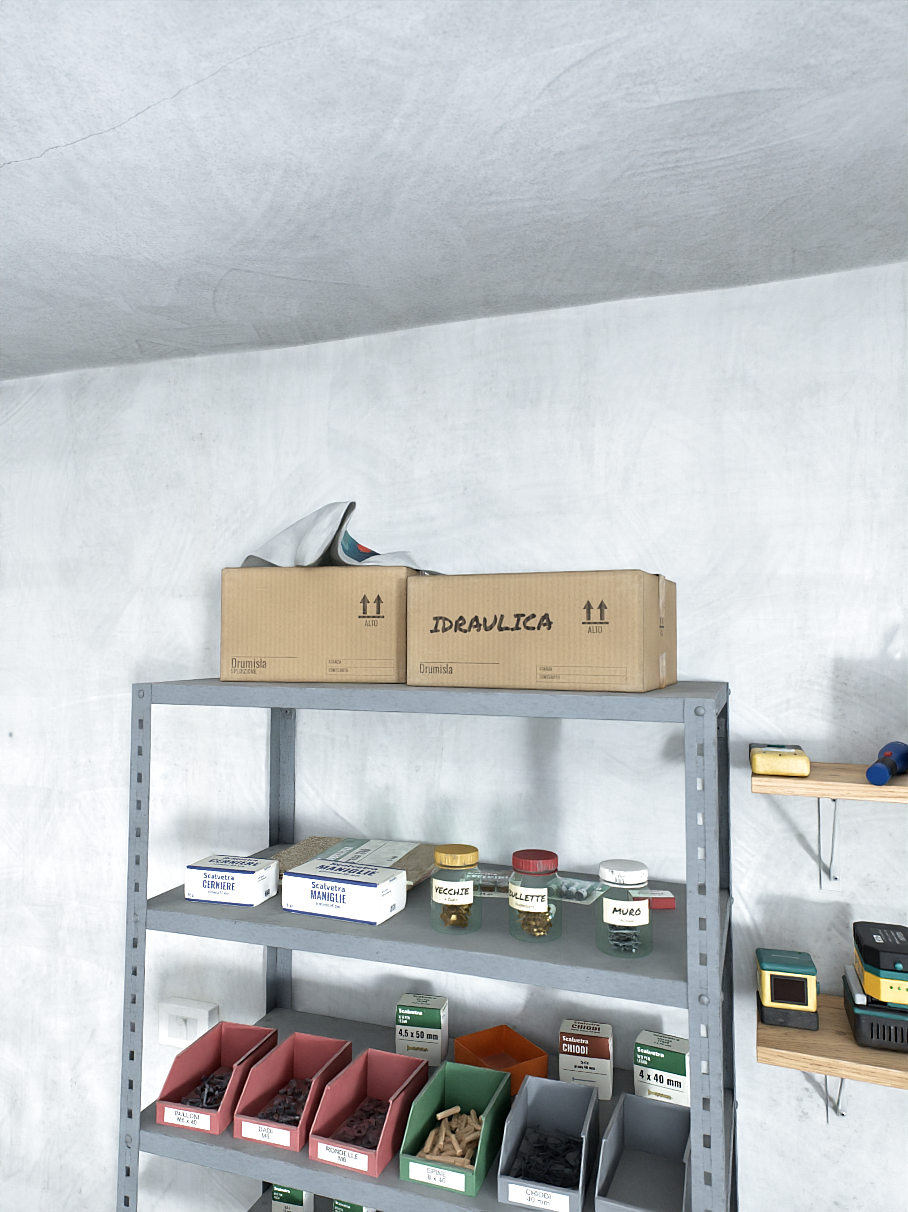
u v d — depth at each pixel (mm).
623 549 1470
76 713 1864
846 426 1353
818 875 1349
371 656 1294
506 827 1525
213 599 1753
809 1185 1342
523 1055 1429
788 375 1385
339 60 884
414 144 1023
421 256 1320
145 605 1815
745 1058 1377
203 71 898
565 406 1510
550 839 1497
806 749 1361
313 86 923
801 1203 1345
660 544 1447
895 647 1322
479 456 1567
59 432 1905
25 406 1938
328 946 1161
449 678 1197
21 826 1907
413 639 1222
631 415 1471
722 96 946
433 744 1578
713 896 991
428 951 1112
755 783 1178
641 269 1370
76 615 1873
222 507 1755
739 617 1401
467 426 1579
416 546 1602
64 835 1864
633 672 1091
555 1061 1446
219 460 1761
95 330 1652
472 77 909
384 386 1643
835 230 1244
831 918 1341
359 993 1612
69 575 1882
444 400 1596
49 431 1914
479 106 955
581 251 1310
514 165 1071
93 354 1794
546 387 1522
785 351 1388
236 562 1736
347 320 1584
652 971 1033
